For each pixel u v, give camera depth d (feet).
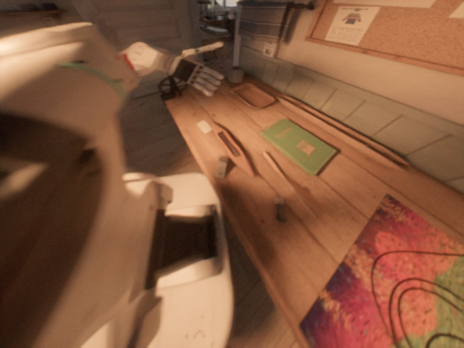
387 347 0.781
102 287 0.407
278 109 2.396
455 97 1.217
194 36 5.713
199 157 1.705
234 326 1.852
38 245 0.219
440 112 1.315
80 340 0.327
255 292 2.062
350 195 1.371
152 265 0.886
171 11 4.651
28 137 0.252
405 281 0.954
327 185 1.444
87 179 0.315
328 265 1.020
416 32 1.222
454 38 1.091
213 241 1.709
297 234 1.153
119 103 0.516
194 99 2.647
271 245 1.104
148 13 4.375
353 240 1.122
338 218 1.232
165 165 3.608
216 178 1.509
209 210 1.948
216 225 2.231
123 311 0.536
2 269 0.183
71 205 0.274
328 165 1.611
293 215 1.252
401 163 1.622
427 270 0.996
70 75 0.397
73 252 0.267
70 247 0.261
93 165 0.337
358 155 1.707
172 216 1.282
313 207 1.297
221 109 2.410
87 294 0.348
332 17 1.657
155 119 4.942
